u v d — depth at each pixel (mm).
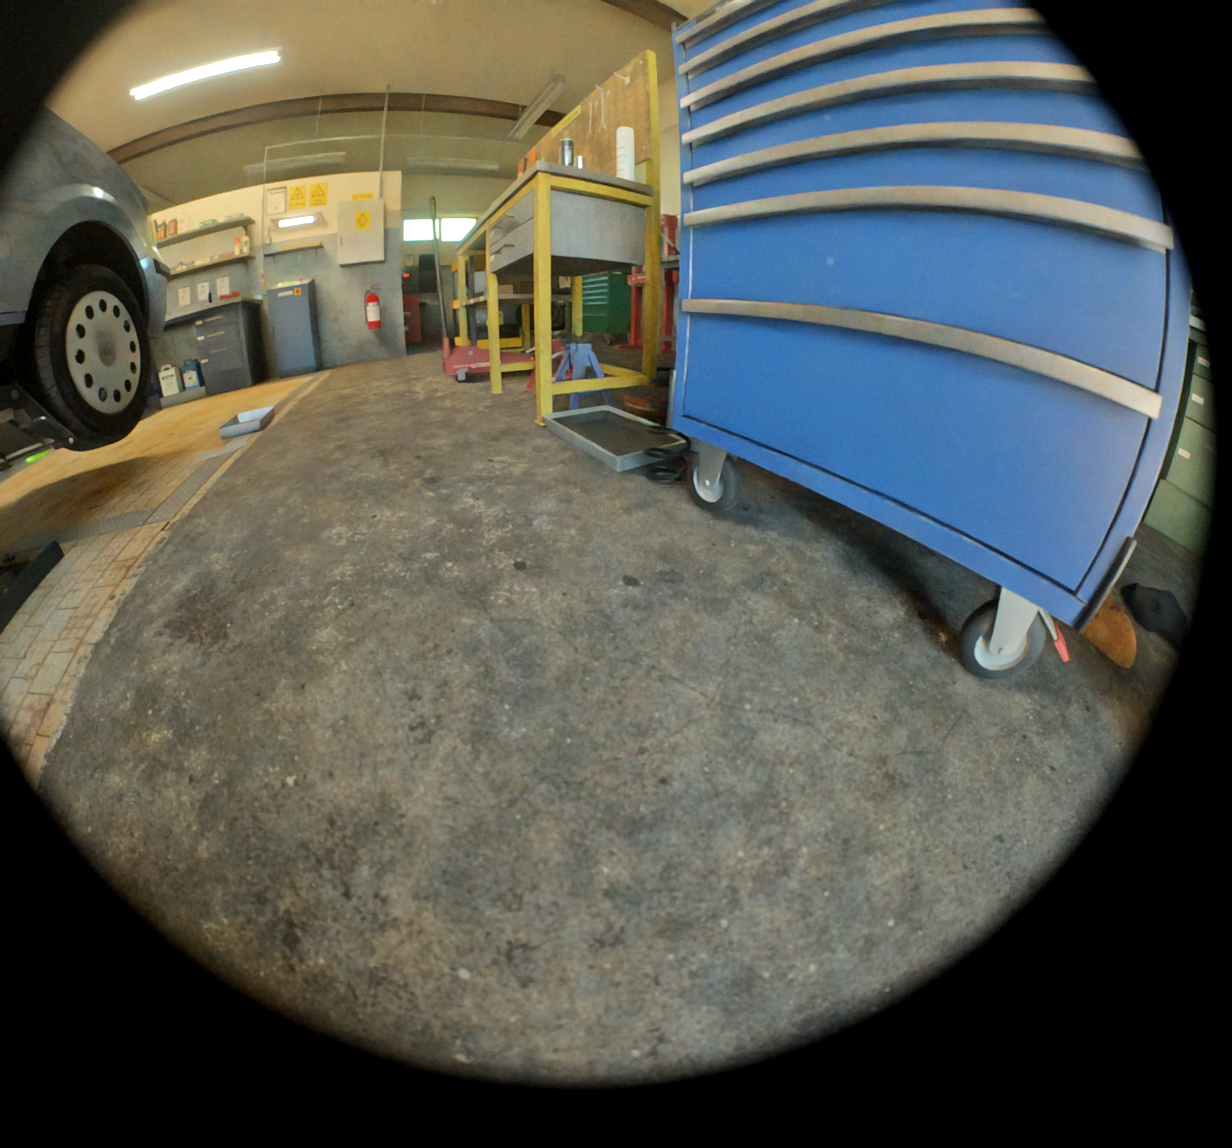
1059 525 131
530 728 279
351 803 176
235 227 2184
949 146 143
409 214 5299
